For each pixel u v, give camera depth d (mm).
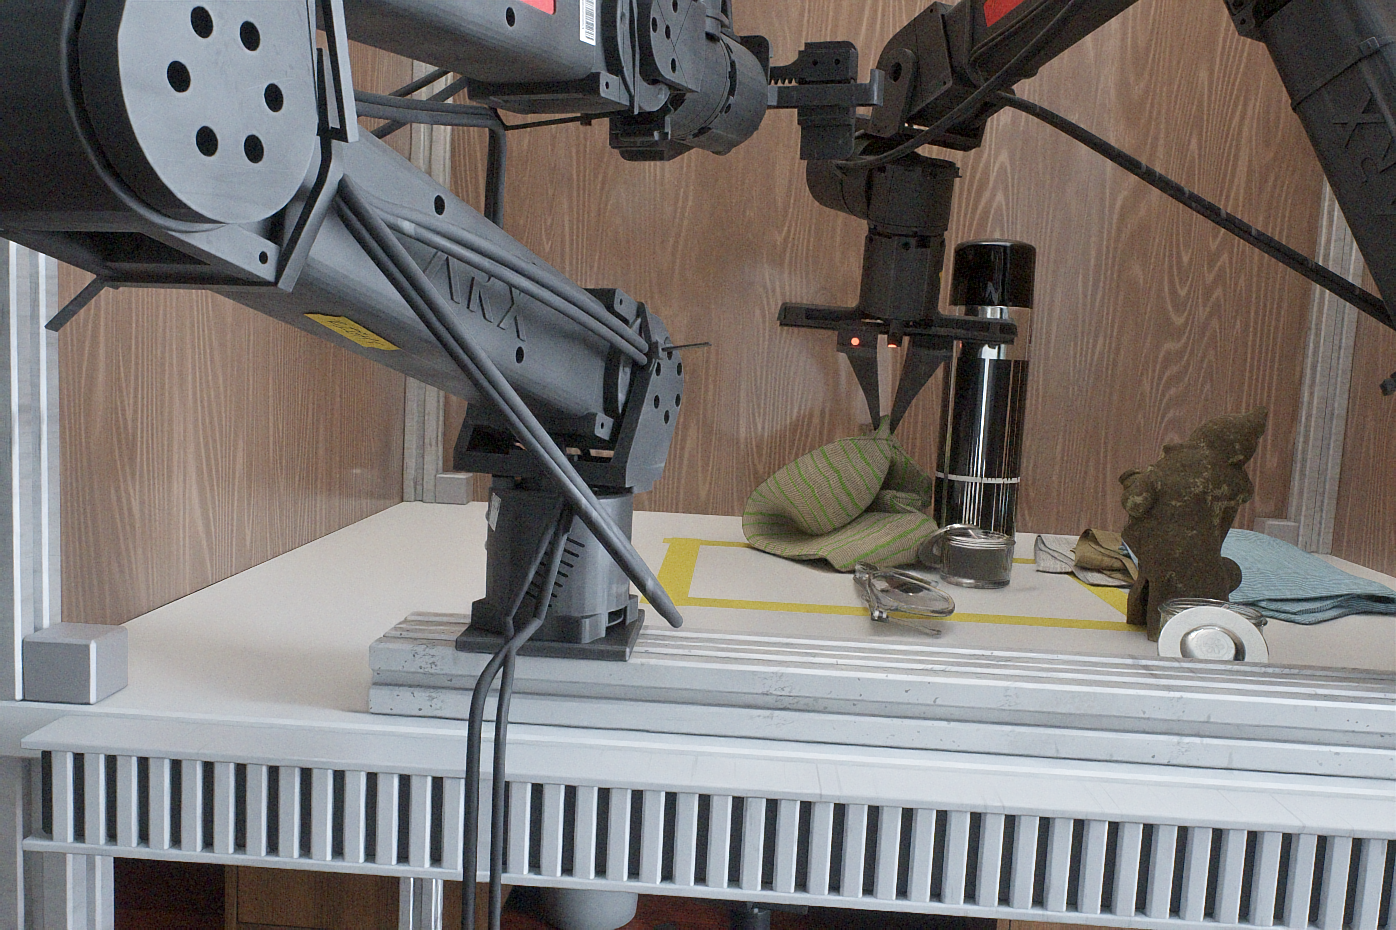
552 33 397
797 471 875
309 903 1762
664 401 485
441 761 432
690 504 1088
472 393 430
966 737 460
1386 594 773
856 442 857
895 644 509
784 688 461
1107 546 904
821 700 467
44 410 471
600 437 458
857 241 1055
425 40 365
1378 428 971
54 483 479
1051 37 628
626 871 429
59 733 441
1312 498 1032
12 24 223
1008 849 424
